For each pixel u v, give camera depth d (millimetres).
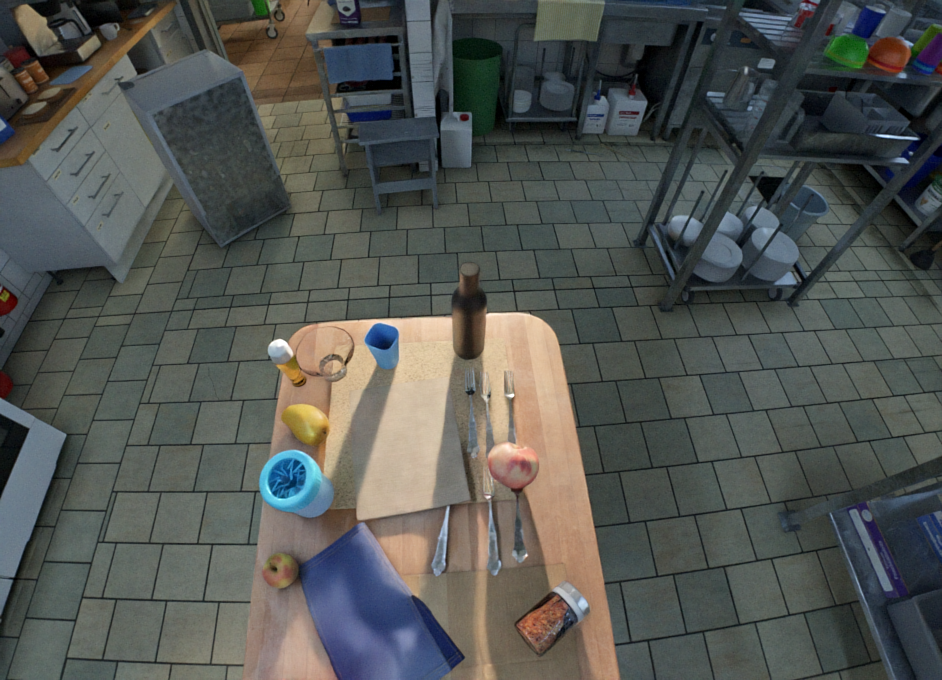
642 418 1849
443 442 890
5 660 1289
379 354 923
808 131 1378
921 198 2334
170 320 2134
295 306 2179
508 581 750
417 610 716
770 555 1522
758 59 2492
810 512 1456
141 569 1489
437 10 1984
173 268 2335
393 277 2281
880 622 1191
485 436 904
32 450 1547
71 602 1410
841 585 1448
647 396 1906
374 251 2386
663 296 2219
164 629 1382
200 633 1381
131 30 2229
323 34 2019
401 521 813
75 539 1535
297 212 2573
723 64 2525
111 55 2029
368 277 2282
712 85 2646
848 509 1388
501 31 2932
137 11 2420
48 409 1846
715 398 1896
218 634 1383
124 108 2186
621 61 3094
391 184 2386
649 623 1413
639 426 1829
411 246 2405
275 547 781
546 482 855
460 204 2600
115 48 2083
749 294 2235
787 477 1688
